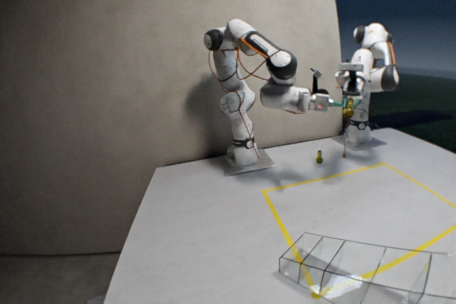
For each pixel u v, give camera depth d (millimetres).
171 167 1293
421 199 631
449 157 848
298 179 949
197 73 1208
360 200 723
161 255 623
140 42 1091
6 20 823
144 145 1315
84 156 1275
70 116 1168
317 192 828
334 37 1222
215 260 585
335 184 857
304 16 1153
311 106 705
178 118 1288
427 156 914
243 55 1205
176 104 1256
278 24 1158
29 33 913
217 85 1250
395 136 1250
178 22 1083
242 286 489
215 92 1263
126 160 1331
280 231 660
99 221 1464
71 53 1033
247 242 638
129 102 1206
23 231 1401
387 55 697
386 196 706
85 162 1290
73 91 1118
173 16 1065
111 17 1004
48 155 1226
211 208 839
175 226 757
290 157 1187
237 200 868
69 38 996
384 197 703
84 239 1507
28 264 1402
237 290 480
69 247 1519
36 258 1490
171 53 1144
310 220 682
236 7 1093
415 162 886
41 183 1285
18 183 1249
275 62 652
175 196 962
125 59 1112
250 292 469
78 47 1029
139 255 627
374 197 719
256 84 1279
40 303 1036
